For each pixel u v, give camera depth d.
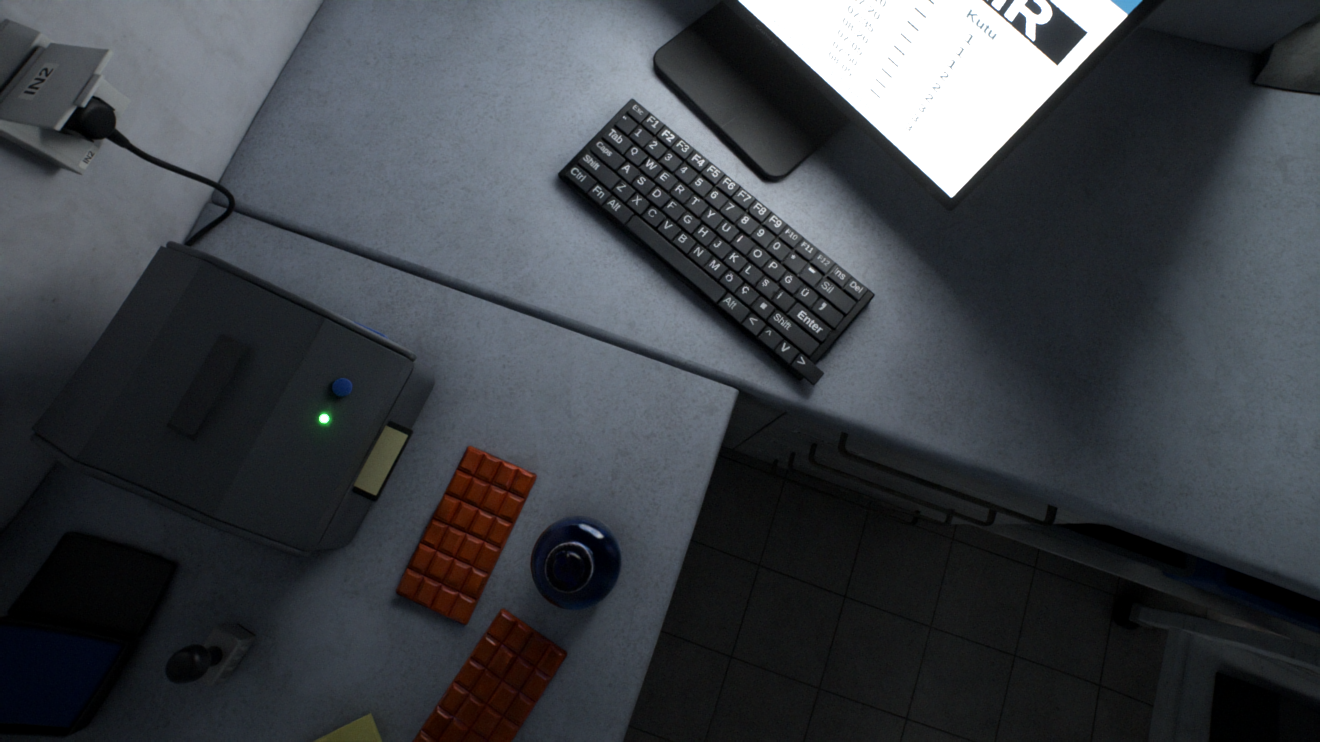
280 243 0.781
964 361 0.779
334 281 0.773
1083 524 1.441
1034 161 0.845
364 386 0.624
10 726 0.651
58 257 0.639
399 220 0.793
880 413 0.760
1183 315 0.803
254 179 0.799
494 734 0.662
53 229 0.626
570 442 0.739
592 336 0.775
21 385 0.652
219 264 0.597
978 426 0.761
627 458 0.737
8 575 0.687
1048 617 1.566
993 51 0.546
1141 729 1.516
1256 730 1.257
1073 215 0.829
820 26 0.683
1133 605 1.510
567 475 0.731
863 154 0.837
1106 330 0.795
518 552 0.710
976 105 0.598
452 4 0.866
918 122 0.668
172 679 0.595
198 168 0.761
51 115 0.511
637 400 0.753
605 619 0.698
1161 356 0.790
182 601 0.685
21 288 0.620
